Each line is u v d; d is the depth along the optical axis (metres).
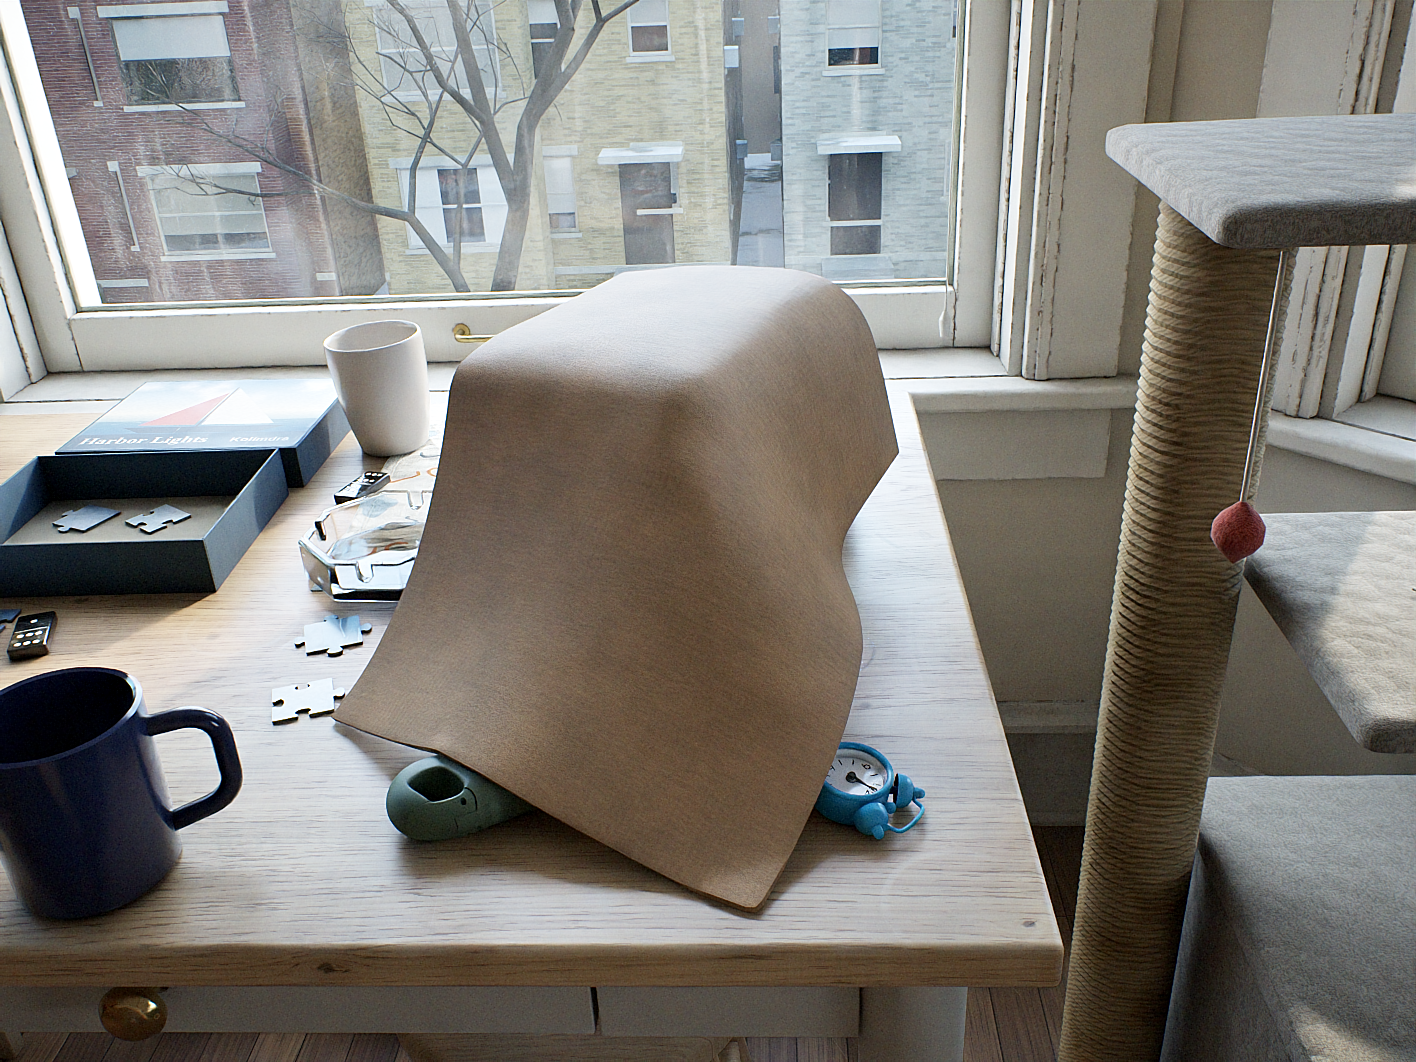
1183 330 0.846
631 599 0.667
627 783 0.626
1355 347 1.279
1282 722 1.463
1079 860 1.666
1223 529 0.746
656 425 0.699
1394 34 1.136
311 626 0.836
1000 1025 1.434
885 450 0.897
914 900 0.591
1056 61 1.277
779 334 0.791
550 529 0.708
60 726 0.634
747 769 0.627
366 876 0.623
